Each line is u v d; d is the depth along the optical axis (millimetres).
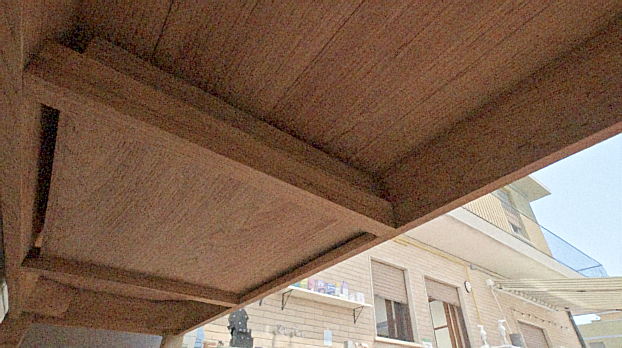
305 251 605
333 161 487
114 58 333
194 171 405
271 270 687
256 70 381
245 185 429
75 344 1068
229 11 324
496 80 391
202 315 997
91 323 1042
